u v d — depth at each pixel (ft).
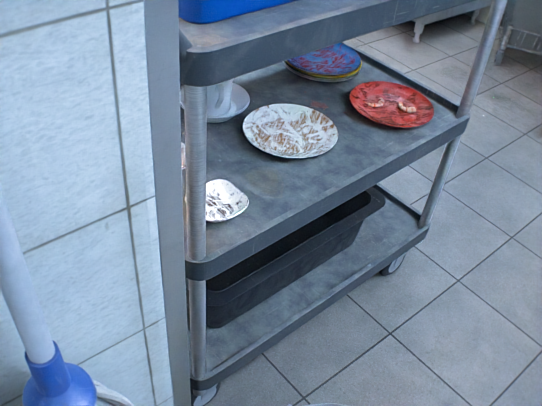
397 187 6.111
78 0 1.238
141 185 1.724
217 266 2.825
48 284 1.699
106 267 1.833
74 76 1.350
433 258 5.343
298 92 4.130
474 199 6.069
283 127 3.732
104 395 1.781
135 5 1.345
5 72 1.222
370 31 2.564
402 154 3.552
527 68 8.730
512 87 8.162
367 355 4.467
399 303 4.896
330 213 4.739
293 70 4.257
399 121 3.912
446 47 8.985
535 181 6.423
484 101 7.742
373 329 4.666
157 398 2.585
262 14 2.409
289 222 3.063
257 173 3.378
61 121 1.400
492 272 5.261
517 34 8.263
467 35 9.466
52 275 1.689
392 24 2.651
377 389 4.239
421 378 4.337
